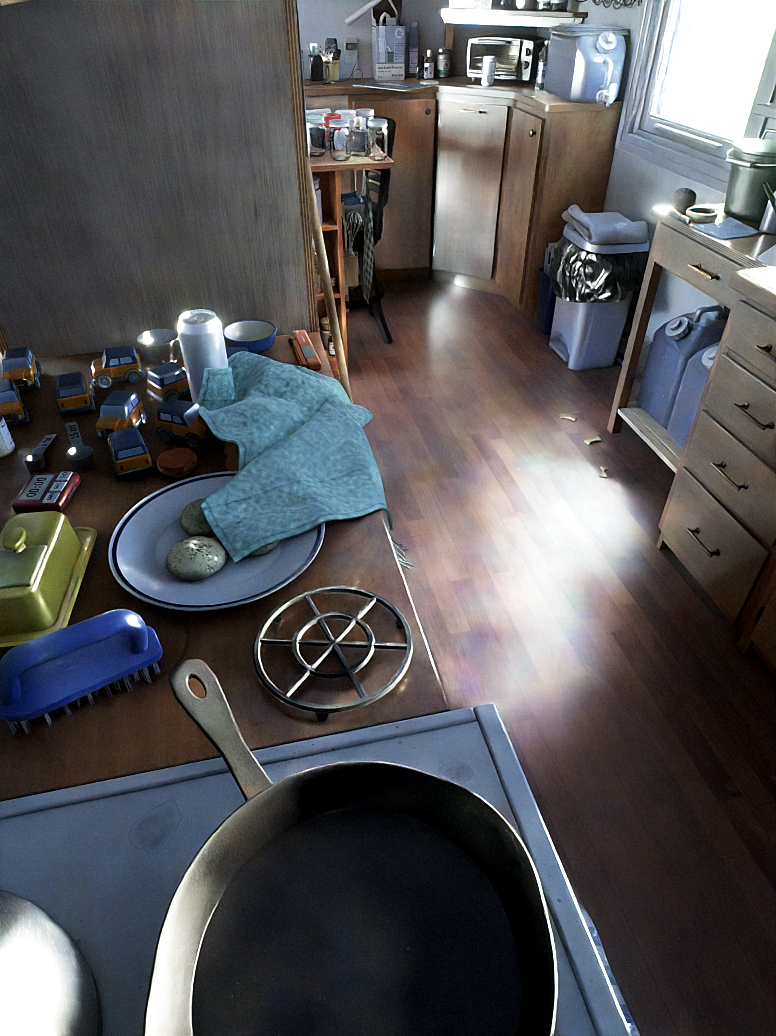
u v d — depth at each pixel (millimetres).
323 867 513
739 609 1796
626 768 1588
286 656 701
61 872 528
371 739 617
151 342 1245
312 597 767
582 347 3092
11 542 714
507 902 489
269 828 525
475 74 3506
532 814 562
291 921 484
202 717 558
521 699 1737
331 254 2918
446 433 2735
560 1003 463
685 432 2382
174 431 1000
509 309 3743
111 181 1110
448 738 622
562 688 1764
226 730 551
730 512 1788
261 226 1207
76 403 1060
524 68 3373
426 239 3867
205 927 480
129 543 813
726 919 1335
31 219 1118
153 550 816
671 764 1596
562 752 1619
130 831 554
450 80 3542
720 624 1940
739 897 1367
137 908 508
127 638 661
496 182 3494
